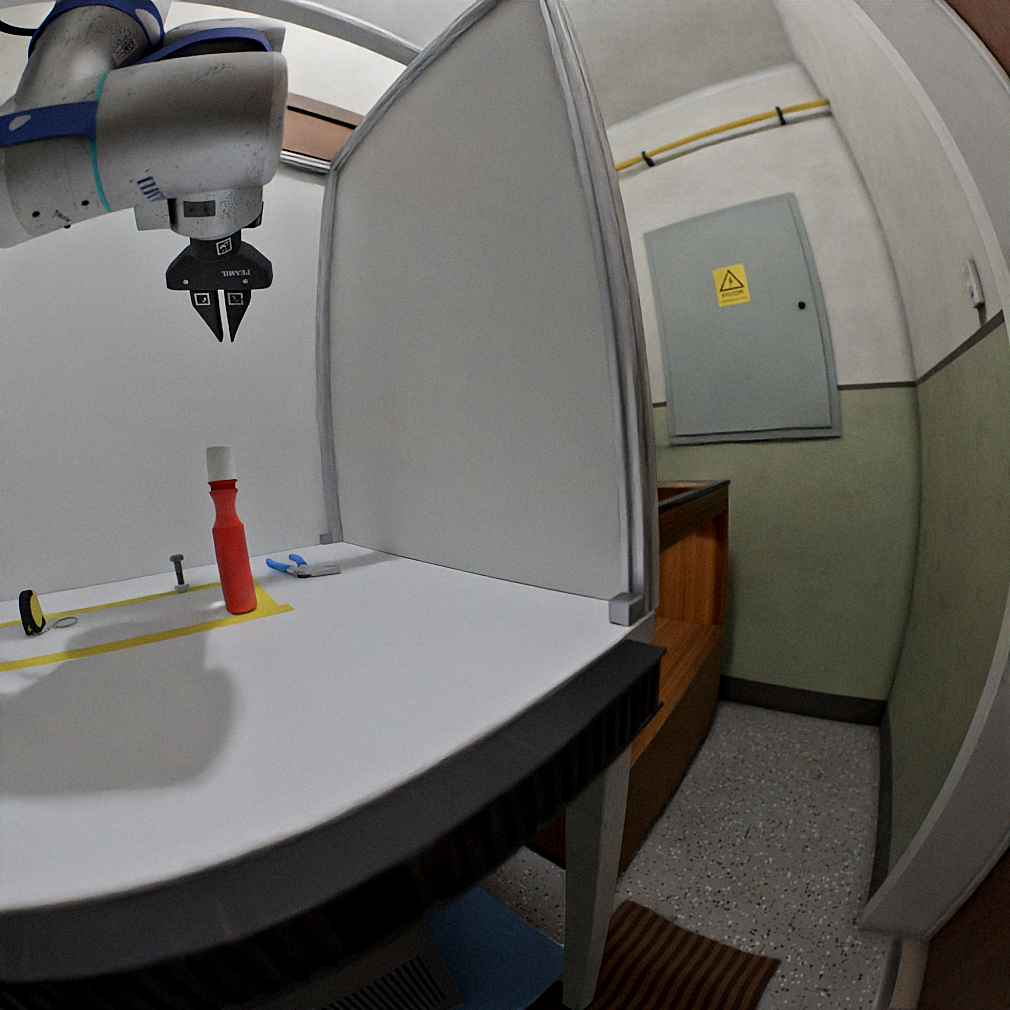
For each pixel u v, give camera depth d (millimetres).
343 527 683
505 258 340
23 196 65
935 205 341
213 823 89
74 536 371
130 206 136
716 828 781
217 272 308
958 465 522
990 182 158
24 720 97
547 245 304
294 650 243
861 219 789
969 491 465
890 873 336
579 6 652
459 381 407
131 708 145
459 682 202
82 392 370
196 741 133
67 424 357
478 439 397
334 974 190
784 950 359
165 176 128
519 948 402
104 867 51
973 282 296
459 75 343
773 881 552
